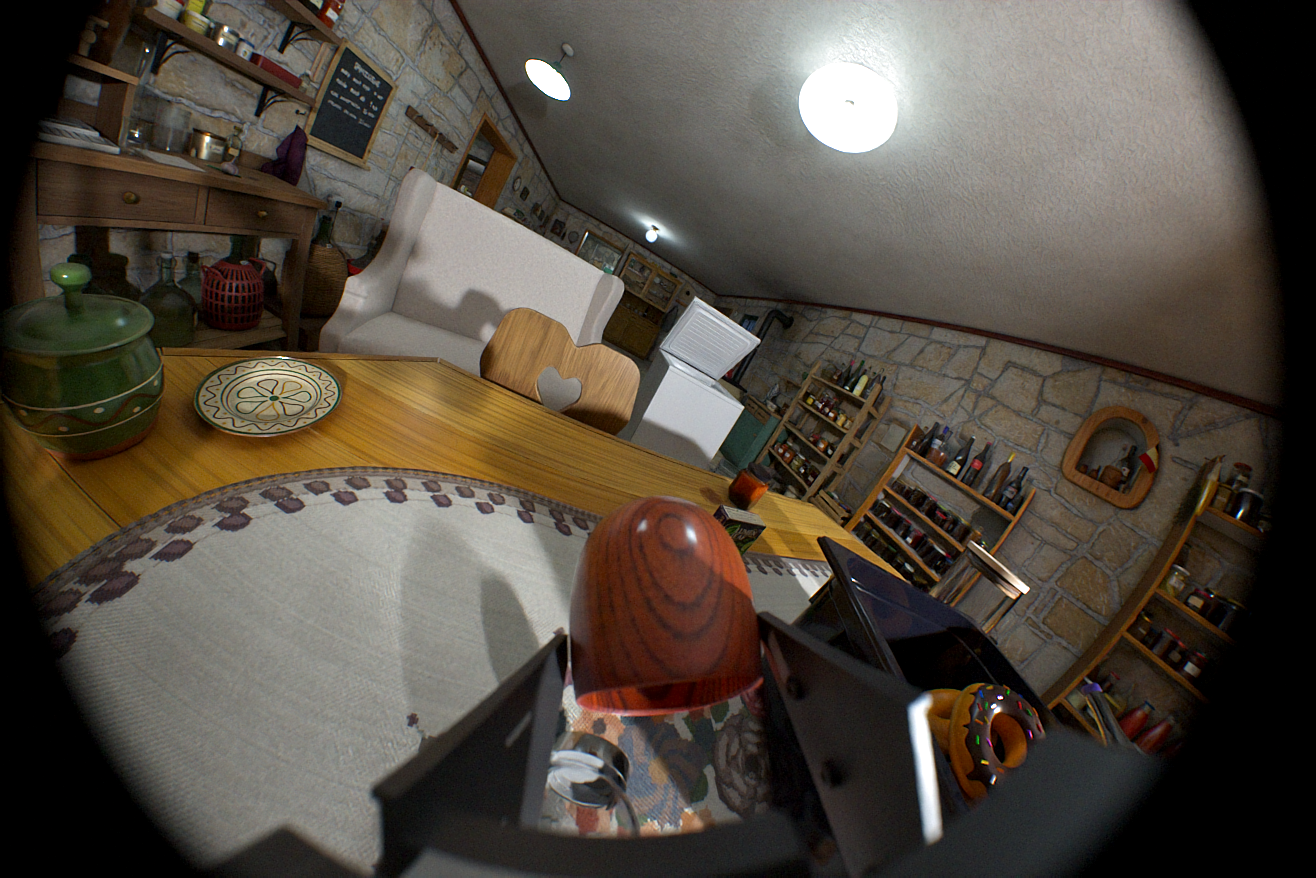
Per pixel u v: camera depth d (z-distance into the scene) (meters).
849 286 2.198
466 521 0.207
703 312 1.795
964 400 1.274
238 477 0.090
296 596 0.078
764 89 0.940
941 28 0.312
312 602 0.082
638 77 1.227
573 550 0.247
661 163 2.134
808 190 1.443
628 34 0.937
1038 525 0.646
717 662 0.053
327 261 0.898
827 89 0.675
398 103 1.038
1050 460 0.687
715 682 0.079
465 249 1.121
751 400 3.035
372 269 0.775
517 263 1.294
